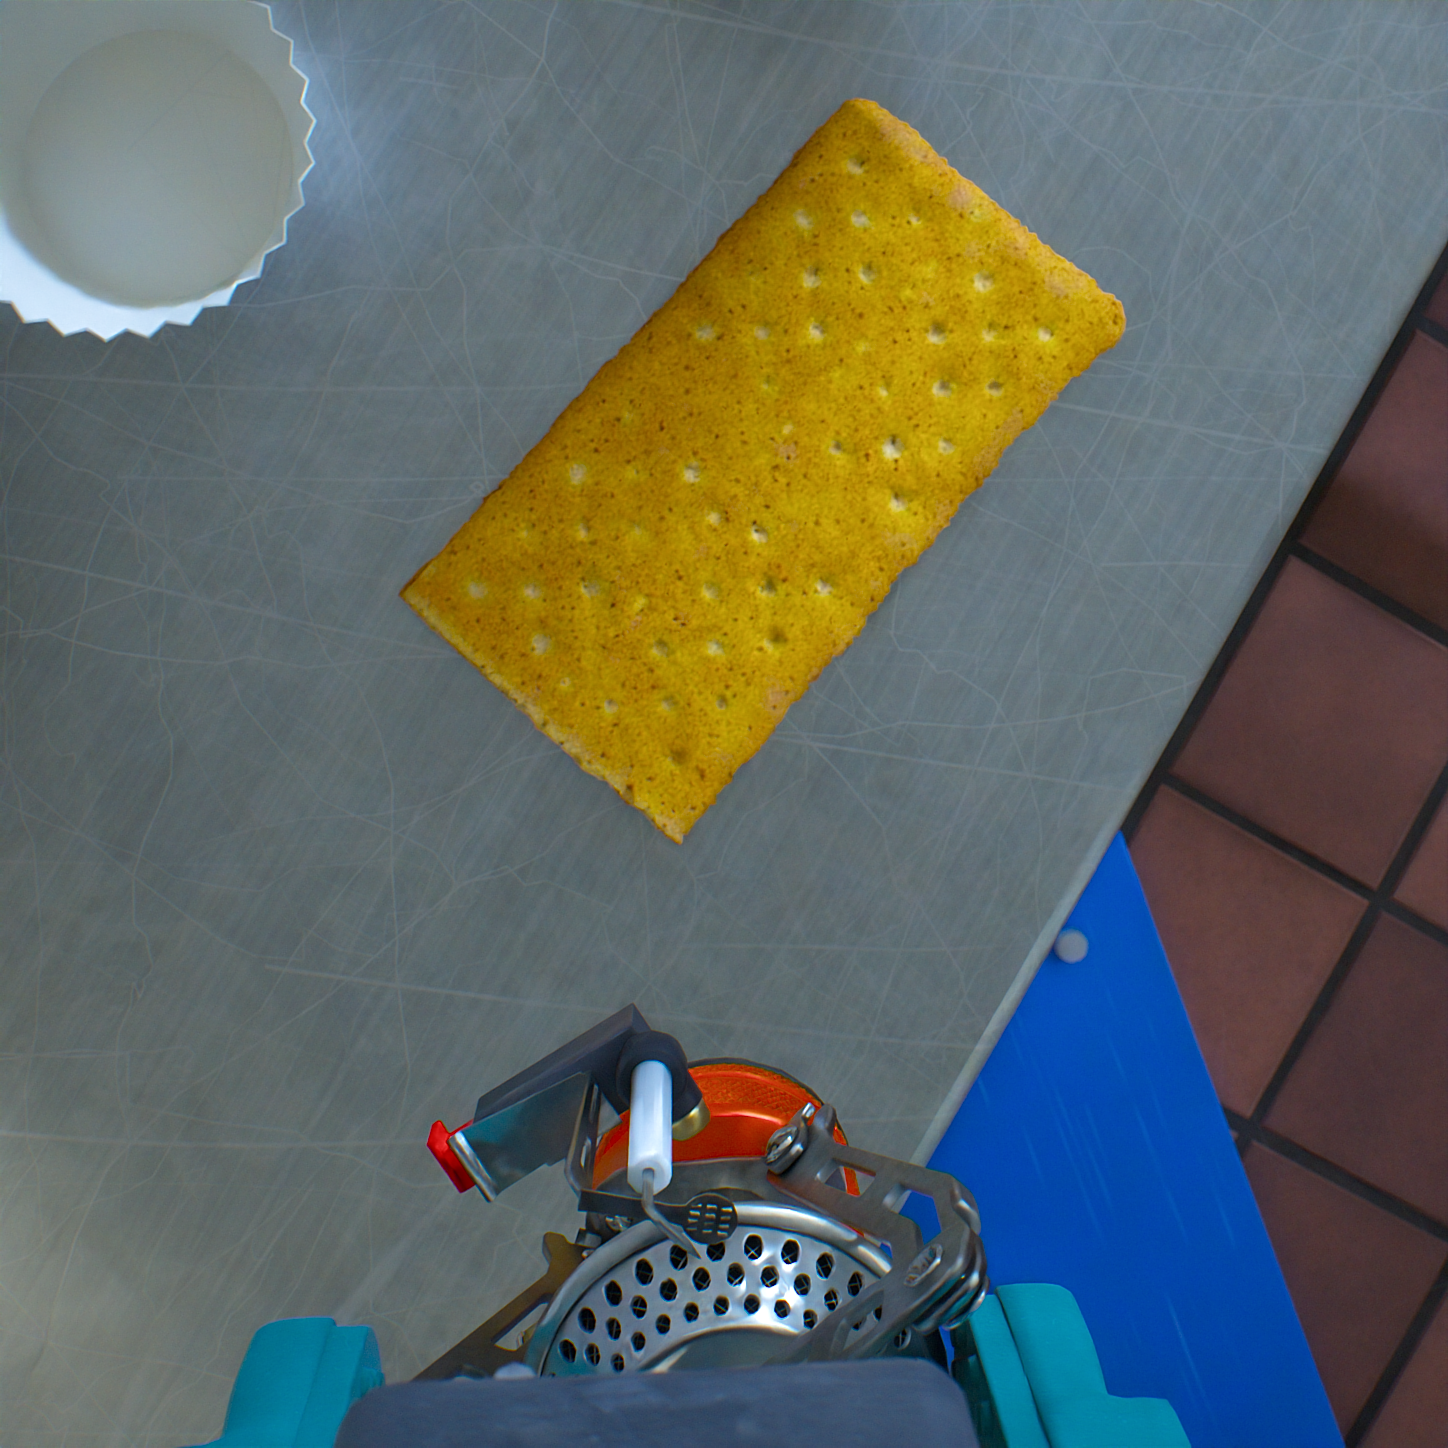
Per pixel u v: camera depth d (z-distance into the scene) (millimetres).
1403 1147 1333
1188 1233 1296
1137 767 416
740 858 404
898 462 409
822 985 405
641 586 400
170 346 394
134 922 387
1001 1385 181
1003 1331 191
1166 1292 1292
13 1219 380
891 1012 406
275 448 396
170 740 390
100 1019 385
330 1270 388
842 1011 405
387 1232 390
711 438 403
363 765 395
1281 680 1340
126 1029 385
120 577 390
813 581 405
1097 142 422
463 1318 391
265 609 394
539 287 405
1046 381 414
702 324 405
